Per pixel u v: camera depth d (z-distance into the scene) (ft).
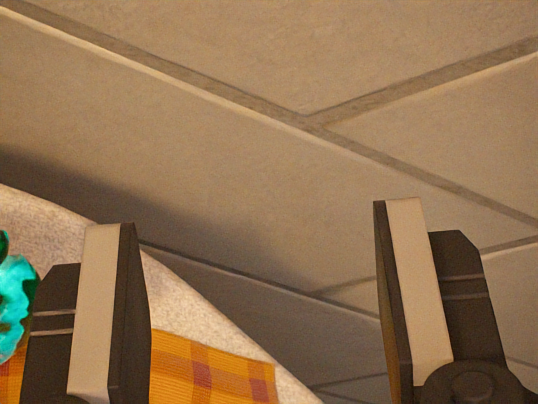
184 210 2.969
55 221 2.202
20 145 2.670
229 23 2.171
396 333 0.600
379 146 2.592
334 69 2.308
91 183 2.843
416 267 0.634
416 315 0.608
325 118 2.503
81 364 0.601
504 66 2.266
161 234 3.122
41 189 2.889
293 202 2.894
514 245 3.104
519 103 2.389
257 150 2.641
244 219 3.005
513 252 3.135
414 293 0.620
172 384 2.278
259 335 3.905
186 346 2.324
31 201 2.185
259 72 2.331
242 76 2.348
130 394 0.620
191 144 2.628
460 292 0.638
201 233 3.103
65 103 2.478
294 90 2.392
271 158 2.675
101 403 0.593
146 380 0.683
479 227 2.985
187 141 2.615
